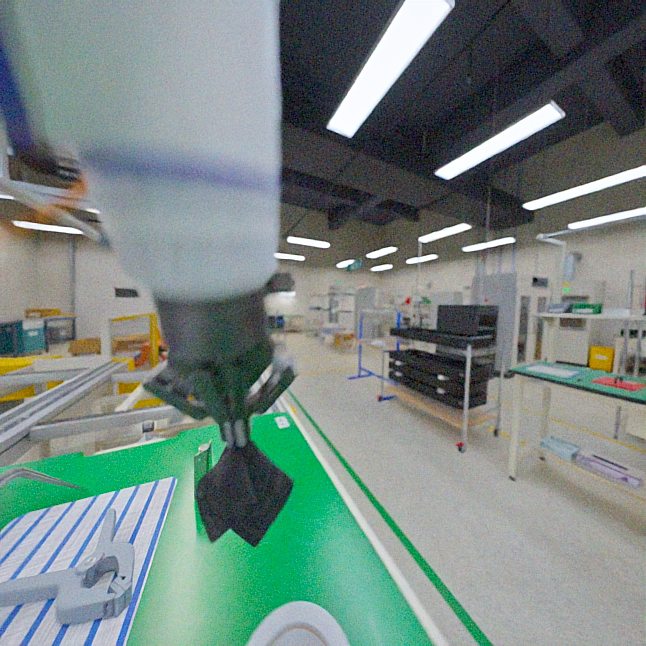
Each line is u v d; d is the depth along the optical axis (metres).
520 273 3.636
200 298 0.127
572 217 5.225
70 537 0.386
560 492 1.453
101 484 0.500
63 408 0.965
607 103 3.830
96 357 1.521
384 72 1.766
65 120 0.078
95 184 0.097
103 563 0.341
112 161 0.089
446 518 1.257
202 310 0.130
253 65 0.098
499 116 3.909
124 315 6.841
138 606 0.301
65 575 0.307
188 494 0.479
